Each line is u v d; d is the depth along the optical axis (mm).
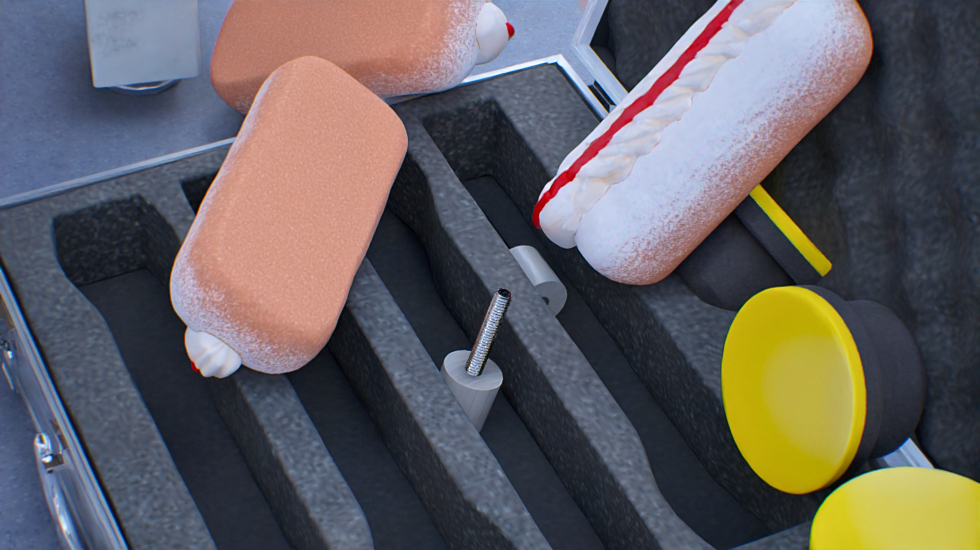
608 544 948
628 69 1105
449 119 1096
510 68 1120
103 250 1053
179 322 1046
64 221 1033
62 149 1152
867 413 871
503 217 1109
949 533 833
